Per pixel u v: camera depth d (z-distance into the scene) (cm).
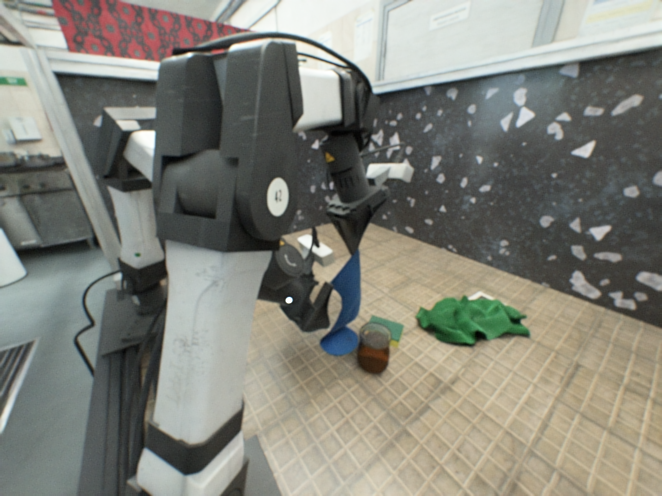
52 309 191.7
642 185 56.3
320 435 39.7
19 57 360.6
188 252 17.1
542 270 75.3
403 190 108.5
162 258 55.6
